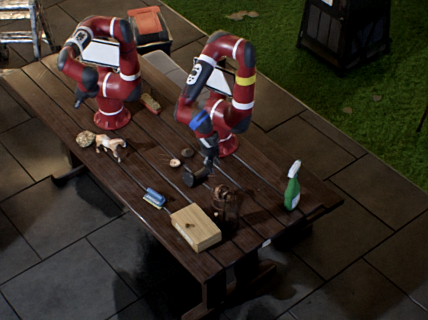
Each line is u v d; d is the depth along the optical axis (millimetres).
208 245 3706
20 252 4686
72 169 5100
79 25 3777
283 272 4545
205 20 6448
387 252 4640
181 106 3612
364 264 4578
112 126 4340
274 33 6302
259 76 5887
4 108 5663
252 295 4430
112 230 4801
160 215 3869
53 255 4665
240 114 3799
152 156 4176
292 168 3716
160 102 4502
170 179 4049
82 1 6677
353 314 4327
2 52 5961
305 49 6141
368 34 5800
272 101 5671
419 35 6252
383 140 5364
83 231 4798
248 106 3778
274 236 3774
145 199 3942
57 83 4646
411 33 6255
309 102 5666
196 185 4014
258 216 3853
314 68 5951
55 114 4440
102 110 4297
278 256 4632
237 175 4062
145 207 3909
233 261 3654
